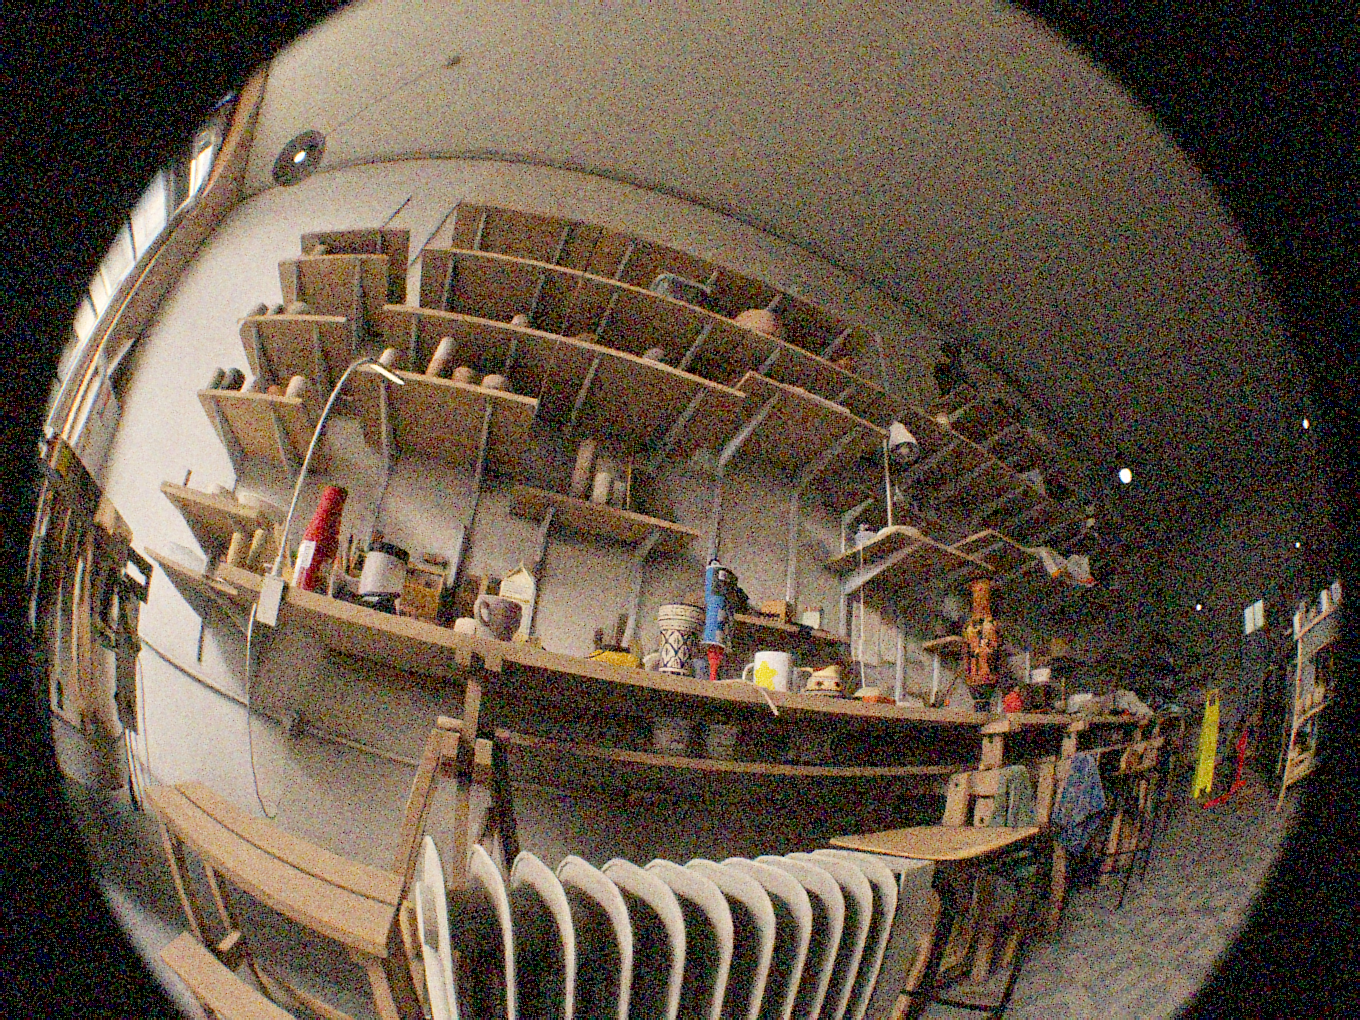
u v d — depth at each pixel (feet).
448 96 4.496
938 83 3.455
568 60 4.275
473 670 2.254
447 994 0.721
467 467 5.299
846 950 1.241
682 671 2.869
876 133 5.467
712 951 1.042
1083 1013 0.989
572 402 5.338
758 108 5.523
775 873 1.295
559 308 5.165
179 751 2.901
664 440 5.793
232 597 2.985
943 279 8.577
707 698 2.875
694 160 6.964
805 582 6.559
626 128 6.215
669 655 2.891
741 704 3.012
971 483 7.421
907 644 7.009
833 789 6.032
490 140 6.118
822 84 4.601
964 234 7.159
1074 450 11.919
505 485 5.422
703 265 5.475
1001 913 3.801
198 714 3.259
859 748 5.101
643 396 5.154
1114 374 8.781
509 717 4.891
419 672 4.476
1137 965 0.987
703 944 1.078
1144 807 3.466
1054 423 11.532
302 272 3.647
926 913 3.068
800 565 6.590
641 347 5.755
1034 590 7.852
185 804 0.850
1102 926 2.695
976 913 3.135
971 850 1.836
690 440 5.854
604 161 7.032
